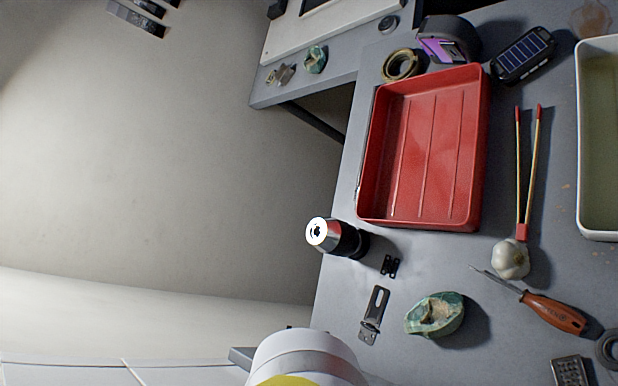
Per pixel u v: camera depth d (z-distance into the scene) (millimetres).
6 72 718
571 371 323
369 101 654
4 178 723
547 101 427
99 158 872
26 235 755
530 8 473
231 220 1151
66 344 391
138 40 936
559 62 426
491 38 508
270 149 1266
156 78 975
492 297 413
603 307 327
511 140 449
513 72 442
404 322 447
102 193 878
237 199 1167
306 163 1396
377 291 528
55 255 798
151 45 962
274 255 1279
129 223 926
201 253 1075
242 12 1178
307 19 1039
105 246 882
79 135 837
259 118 1232
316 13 1014
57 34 792
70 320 488
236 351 478
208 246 1092
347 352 228
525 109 446
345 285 574
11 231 733
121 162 911
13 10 717
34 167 767
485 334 406
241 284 1178
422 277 485
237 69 1167
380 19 843
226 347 559
